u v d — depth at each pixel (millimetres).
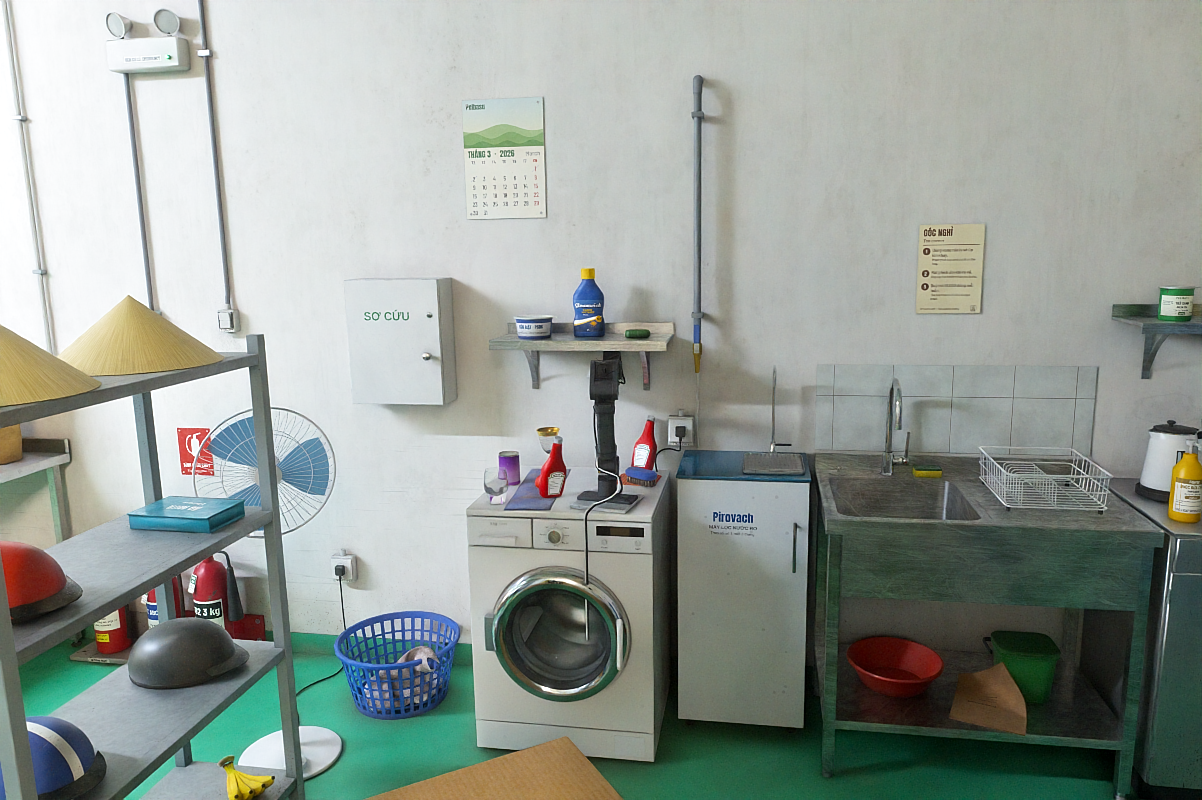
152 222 3385
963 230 2883
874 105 2866
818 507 3077
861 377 3027
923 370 2987
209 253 3367
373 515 3448
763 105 2925
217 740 2981
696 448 3176
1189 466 2442
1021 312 2903
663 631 3014
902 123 2861
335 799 2653
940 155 2859
